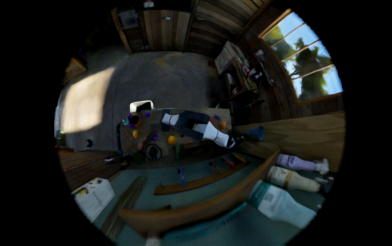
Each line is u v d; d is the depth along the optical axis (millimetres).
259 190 124
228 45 1157
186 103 1519
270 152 396
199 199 217
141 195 190
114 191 133
